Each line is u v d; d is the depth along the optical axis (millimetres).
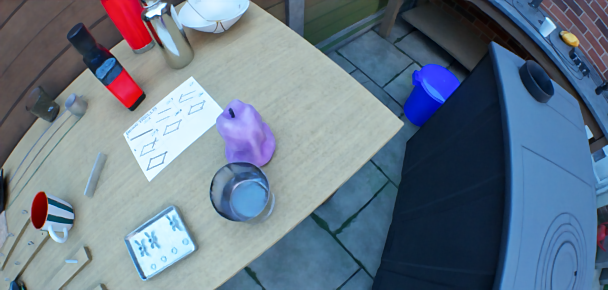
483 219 472
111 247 345
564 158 415
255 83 494
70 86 511
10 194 358
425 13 1642
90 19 463
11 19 240
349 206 1211
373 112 468
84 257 317
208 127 450
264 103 474
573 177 390
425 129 1103
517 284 301
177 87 492
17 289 228
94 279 313
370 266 1082
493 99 562
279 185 407
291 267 1084
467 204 569
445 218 664
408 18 1591
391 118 463
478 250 443
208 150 431
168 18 392
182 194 396
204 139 441
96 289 294
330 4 1221
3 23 221
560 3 783
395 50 1680
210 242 364
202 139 441
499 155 483
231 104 345
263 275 1064
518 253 329
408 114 1402
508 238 348
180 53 478
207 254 355
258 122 345
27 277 273
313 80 498
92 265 325
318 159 427
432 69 1180
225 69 511
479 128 615
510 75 525
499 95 516
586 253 290
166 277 334
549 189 381
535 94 483
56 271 302
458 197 639
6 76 310
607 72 650
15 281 237
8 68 306
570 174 394
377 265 1083
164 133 445
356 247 1123
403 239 928
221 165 420
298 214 387
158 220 370
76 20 427
